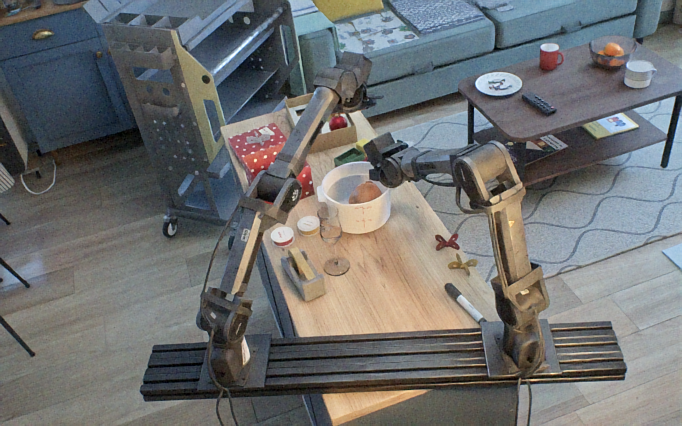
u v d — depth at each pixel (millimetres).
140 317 2782
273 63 3174
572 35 3686
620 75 2937
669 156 3074
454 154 1206
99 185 3553
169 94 2711
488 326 1398
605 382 2293
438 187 3196
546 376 1313
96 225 3292
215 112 2978
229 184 3211
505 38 3539
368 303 1548
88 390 2524
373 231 1737
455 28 3469
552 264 2723
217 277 2911
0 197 3575
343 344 1414
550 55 2985
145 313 2796
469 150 1198
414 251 1662
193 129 2714
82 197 3487
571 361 1319
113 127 3664
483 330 1391
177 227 3164
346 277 1621
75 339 2729
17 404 2513
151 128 2813
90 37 3349
